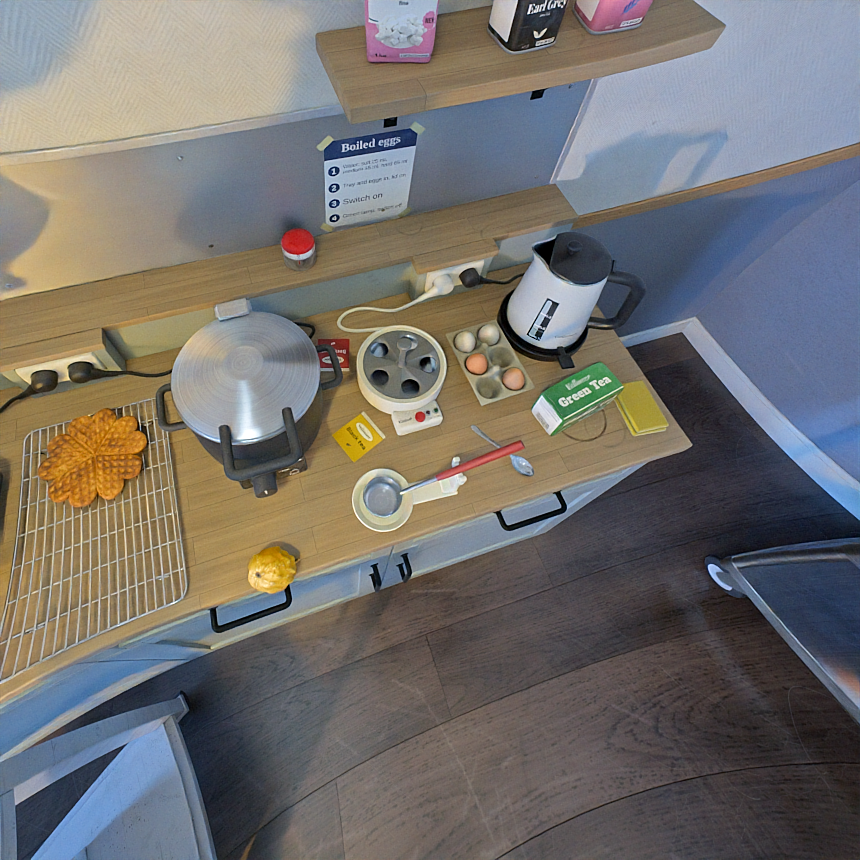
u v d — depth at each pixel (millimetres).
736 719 1527
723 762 1487
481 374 1005
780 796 1480
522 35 685
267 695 1487
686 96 1063
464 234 1056
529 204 1106
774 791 1481
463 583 1644
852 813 1492
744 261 1805
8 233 840
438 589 1634
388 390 933
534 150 1044
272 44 724
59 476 876
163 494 892
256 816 1387
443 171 1013
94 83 699
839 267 1632
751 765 1493
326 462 927
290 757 1428
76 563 834
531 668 1534
